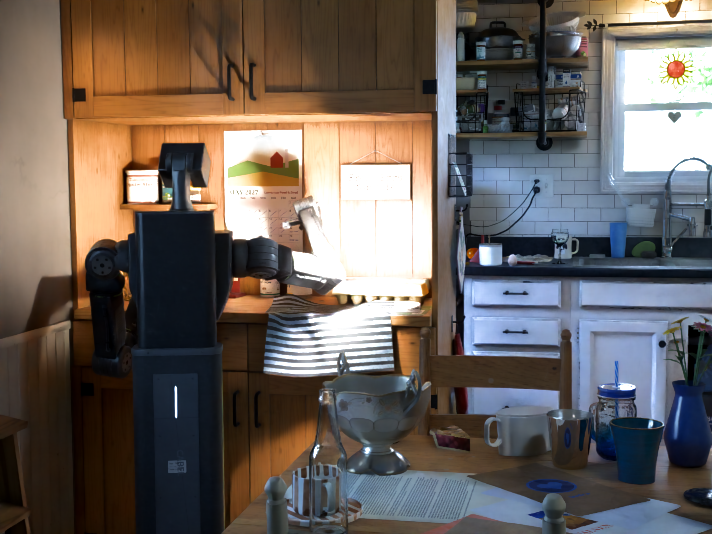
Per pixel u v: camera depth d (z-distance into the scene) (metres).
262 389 3.336
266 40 3.252
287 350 3.260
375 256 3.704
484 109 5.096
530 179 5.279
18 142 3.133
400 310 3.273
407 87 3.175
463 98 5.322
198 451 2.754
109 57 3.359
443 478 1.985
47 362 3.315
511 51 5.087
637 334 4.635
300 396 3.320
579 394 4.703
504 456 2.140
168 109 3.326
